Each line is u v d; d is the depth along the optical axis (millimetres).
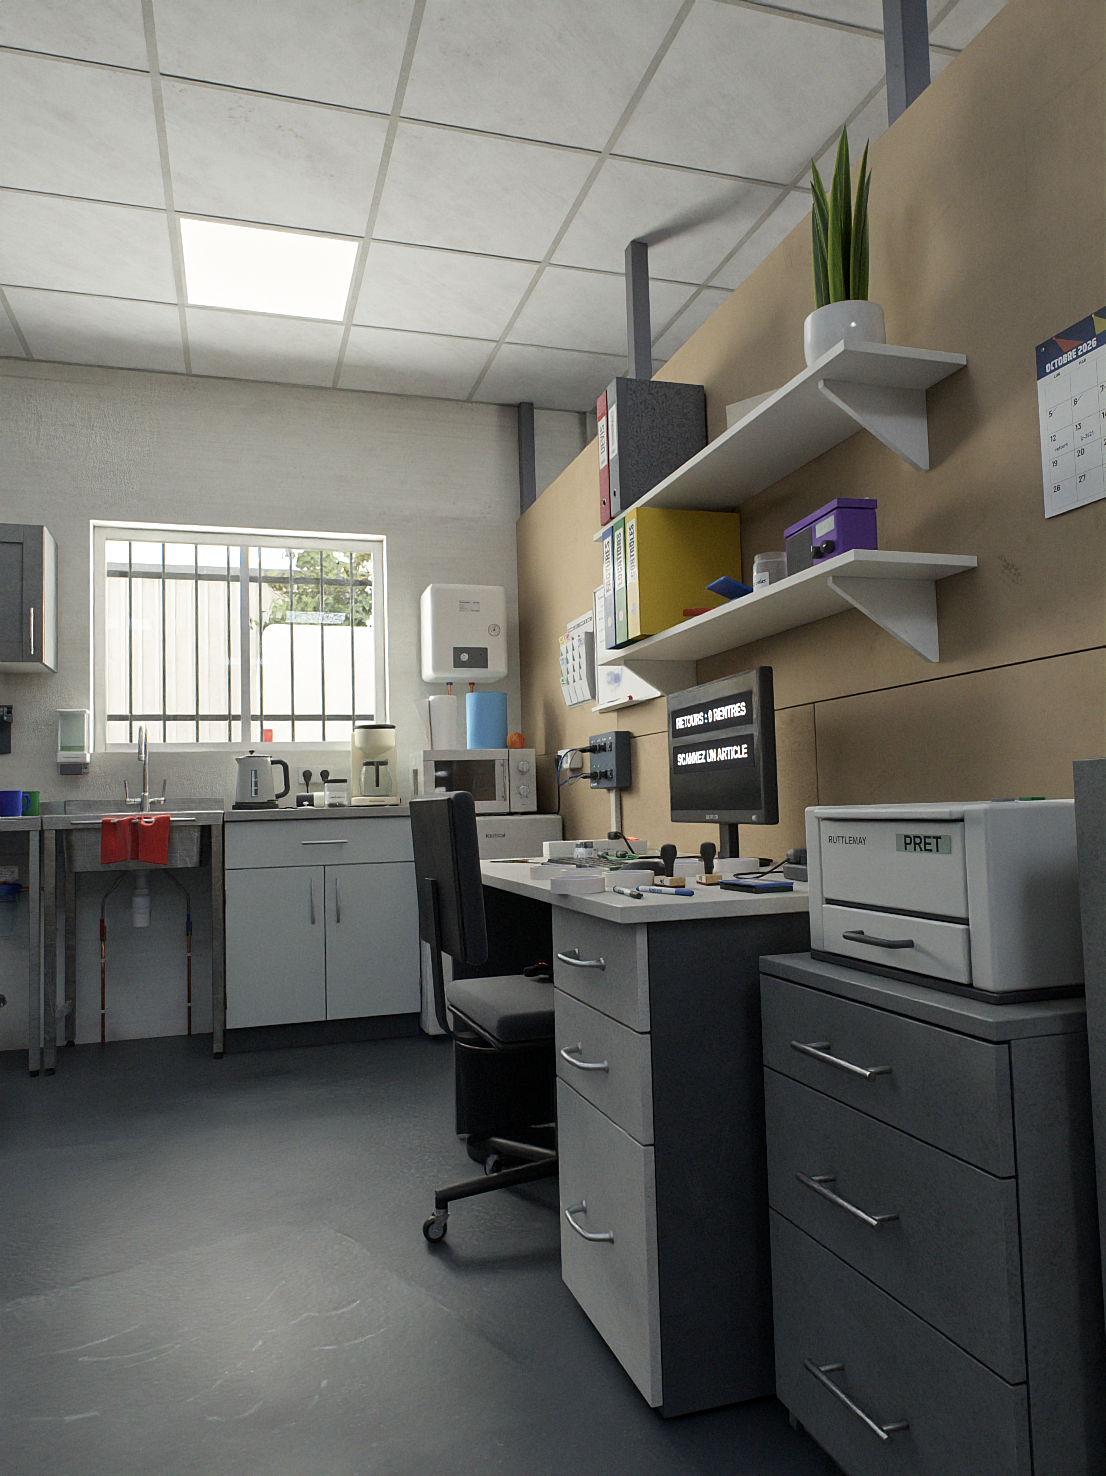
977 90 1741
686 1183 1462
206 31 2386
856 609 2095
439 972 2075
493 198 3074
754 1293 1482
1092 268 1511
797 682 2318
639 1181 1461
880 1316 1191
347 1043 3843
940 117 1833
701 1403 1446
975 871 1105
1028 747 1642
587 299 3705
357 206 3095
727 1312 1467
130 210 3083
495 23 2386
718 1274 1467
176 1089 3265
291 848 3788
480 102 2653
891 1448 1173
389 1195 2318
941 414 1837
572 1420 1452
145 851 3542
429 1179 2410
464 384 4418
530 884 1889
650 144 2842
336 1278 1913
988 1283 1018
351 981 3821
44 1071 3546
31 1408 1519
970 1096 1040
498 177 2972
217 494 4256
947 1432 1079
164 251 3312
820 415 1987
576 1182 1737
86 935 3996
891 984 1214
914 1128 1127
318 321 3809
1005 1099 1007
